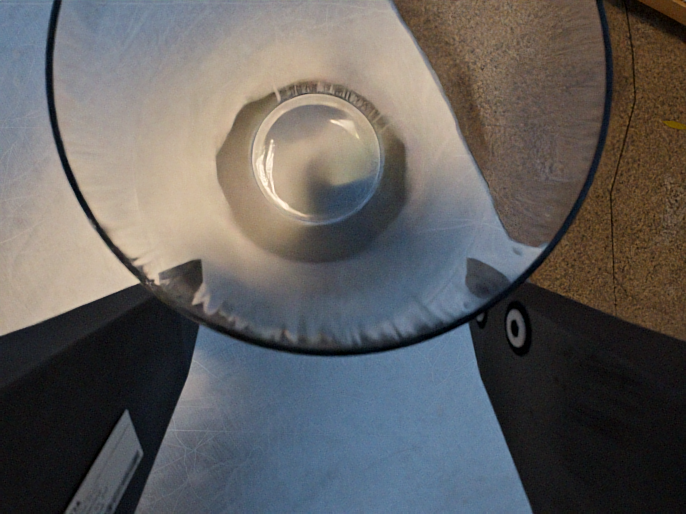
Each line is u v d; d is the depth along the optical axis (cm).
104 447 6.7
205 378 23.3
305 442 24.0
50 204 22.1
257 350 23.4
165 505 23.8
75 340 6.1
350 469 24.3
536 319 7.3
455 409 24.3
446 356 24.0
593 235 112.3
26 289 22.4
